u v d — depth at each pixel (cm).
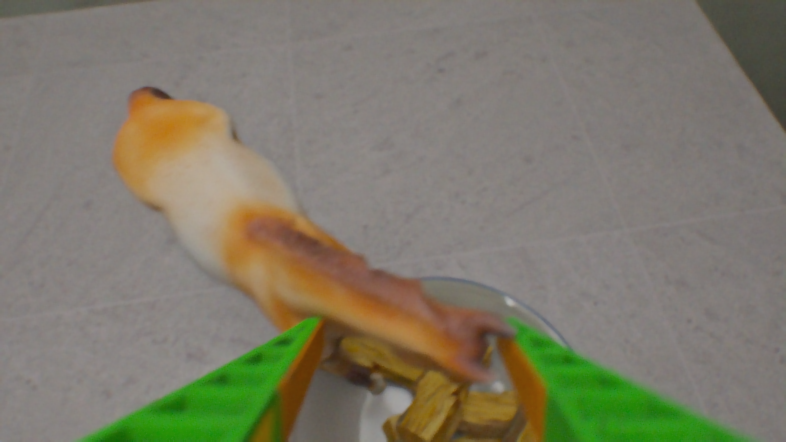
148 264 42.8
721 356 37.7
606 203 44.5
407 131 49.1
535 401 9.4
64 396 37.5
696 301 39.8
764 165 46.1
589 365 9.9
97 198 46.2
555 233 43.2
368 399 36.2
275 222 14.8
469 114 50.0
